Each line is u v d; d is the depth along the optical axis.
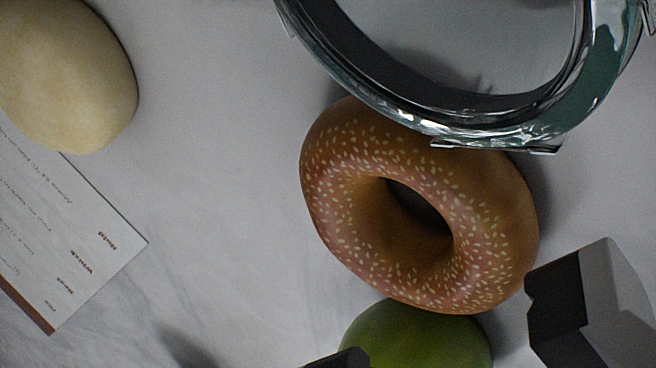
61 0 0.490
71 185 0.641
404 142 0.372
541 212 0.398
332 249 0.435
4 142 0.662
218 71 0.466
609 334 0.142
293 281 0.551
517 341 0.465
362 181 0.405
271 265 0.554
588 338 0.145
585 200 0.379
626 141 0.348
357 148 0.385
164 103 0.512
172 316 0.681
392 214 0.431
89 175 0.617
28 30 0.481
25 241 0.757
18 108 0.517
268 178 0.499
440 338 0.449
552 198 0.389
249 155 0.496
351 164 0.392
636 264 0.385
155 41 0.480
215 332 0.656
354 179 0.403
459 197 0.370
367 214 0.424
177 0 0.449
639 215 0.367
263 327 0.610
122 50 0.500
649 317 0.159
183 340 0.697
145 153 0.557
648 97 0.330
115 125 0.512
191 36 0.461
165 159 0.548
